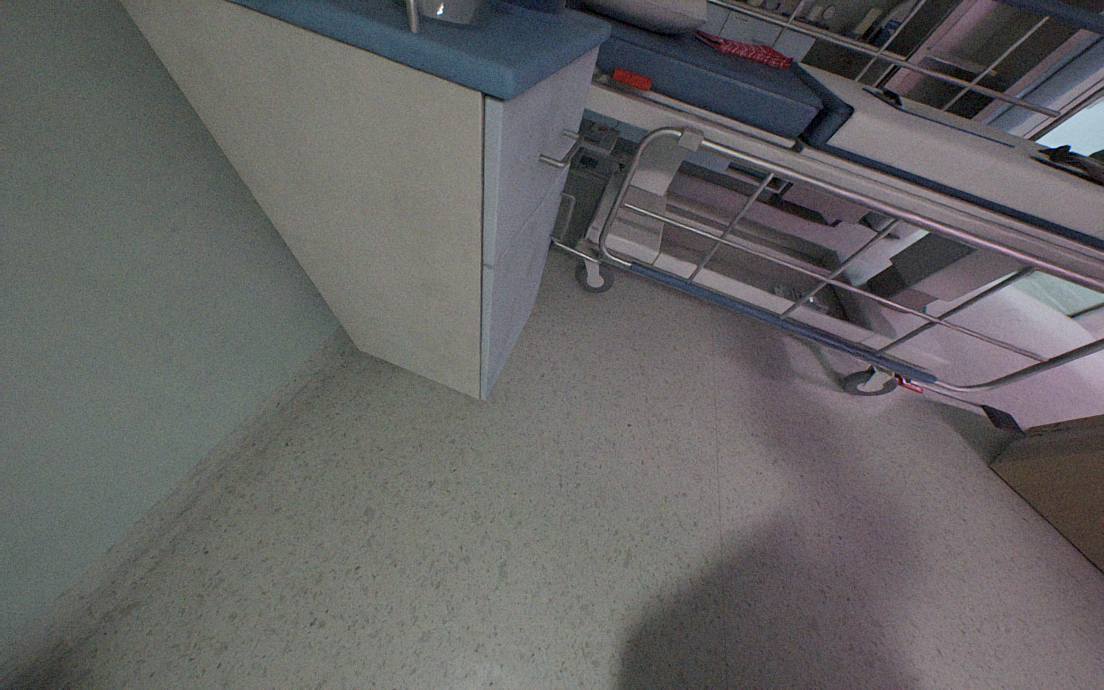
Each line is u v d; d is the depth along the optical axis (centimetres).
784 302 101.1
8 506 39.9
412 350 72.3
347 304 64.4
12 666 46.4
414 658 58.8
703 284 106.3
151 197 41.5
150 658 52.8
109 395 45.3
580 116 56.5
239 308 58.4
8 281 33.5
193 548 61.7
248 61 28.9
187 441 58.7
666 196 129.6
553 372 103.4
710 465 94.5
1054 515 104.9
